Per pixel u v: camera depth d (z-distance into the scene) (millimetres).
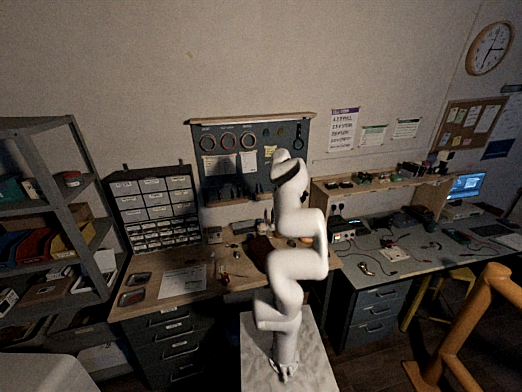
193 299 1156
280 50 1271
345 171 1774
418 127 1761
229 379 1606
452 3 1406
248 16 1165
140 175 1261
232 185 1555
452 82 1640
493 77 1727
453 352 1354
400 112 1658
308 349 947
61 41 1038
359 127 1626
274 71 1311
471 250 1612
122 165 1331
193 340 1351
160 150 1346
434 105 1706
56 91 1110
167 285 1226
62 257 1094
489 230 1797
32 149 855
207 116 1327
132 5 1041
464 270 1619
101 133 1232
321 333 1724
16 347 1302
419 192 2013
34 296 1234
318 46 1313
